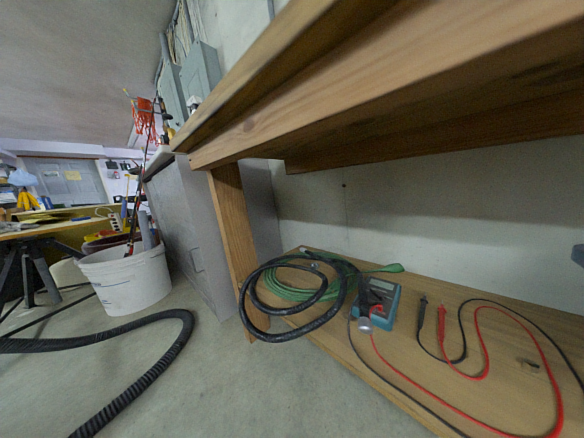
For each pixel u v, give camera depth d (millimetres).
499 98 263
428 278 461
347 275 467
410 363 257
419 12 98
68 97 1878
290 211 802
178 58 1250
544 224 319
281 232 889
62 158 3539
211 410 398
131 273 735
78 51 1315
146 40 1269
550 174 302
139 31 1196
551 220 313
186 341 575
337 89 140
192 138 335
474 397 213
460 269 420
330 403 393
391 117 308
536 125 279
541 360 247
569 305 322
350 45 126
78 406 427
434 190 419
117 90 1826
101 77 1613
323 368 468
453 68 95
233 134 265
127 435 368
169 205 825
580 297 311
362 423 357
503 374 234
